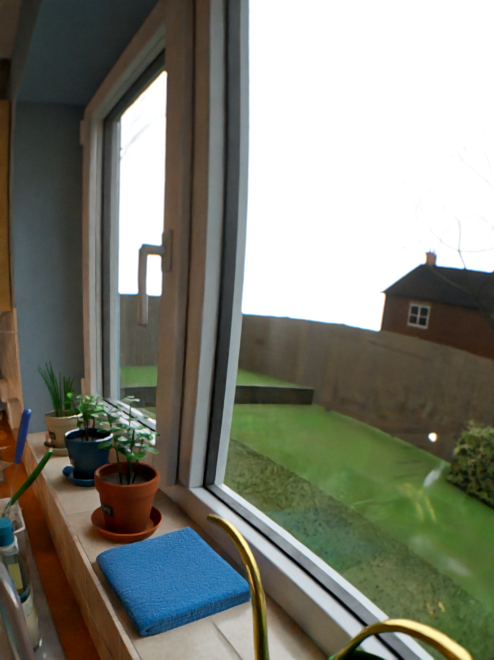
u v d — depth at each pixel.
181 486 0.651
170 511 0.667
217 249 0.406
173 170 0.356
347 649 0.220
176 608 0.429
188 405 0.562
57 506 0.679
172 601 0.438
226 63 0.211
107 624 0.481
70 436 0.746
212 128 0.284
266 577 0.479
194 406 0.547
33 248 0.754
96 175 0.613
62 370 0.991
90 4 0.183
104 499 0.557
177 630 0.433
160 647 0.411
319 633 0.401
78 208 0.721
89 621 0.612
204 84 0.239
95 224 0.699
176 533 0.558
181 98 0.265
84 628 0.655
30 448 0.951
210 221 0.377
